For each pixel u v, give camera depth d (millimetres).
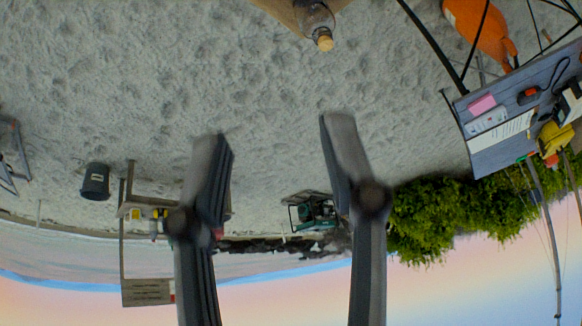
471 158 988
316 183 3237
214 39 1031
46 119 1098
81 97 1081
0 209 2156
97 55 888
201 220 73
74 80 954
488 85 480
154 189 2504
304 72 1358
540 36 1060
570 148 2203
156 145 1742
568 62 352
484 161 1084
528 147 1023
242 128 1780
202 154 84
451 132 2440
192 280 57
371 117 1933
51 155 1447
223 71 1235
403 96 1713
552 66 386
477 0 741
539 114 651
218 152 87
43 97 937
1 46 401
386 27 1108
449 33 1150
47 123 1132
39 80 821
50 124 1154
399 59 1342
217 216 77
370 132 2170
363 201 62
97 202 2541
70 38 728
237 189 2945
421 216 3714
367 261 54
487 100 514
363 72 1423
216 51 1100
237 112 1594
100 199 1839
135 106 1302
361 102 1720
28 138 1155
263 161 2358
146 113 1387
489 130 712
